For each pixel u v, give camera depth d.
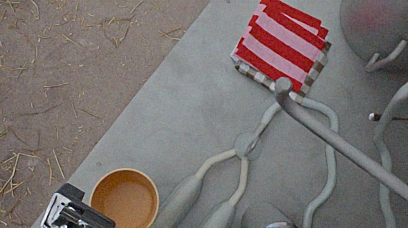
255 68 0.539
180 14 1.336
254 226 0.432
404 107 0.553
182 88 0.558
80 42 1.327
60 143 1.287
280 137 0.549
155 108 0.555
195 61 0.562
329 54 0.562
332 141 0.139
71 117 1.297
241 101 0.555
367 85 0.557
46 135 1.291
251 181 0.542
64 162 1.280
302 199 0.539
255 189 0.541
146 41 1.326
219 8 0.571
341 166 0.544
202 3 1.340
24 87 1.310
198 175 0.515
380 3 0.440
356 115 0.552
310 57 0.549
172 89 0.558
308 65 0.548
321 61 0.555
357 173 0.542
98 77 1.312
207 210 0.538
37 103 1.303
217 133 0.550
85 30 1.332
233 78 0.559
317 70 0.555
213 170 0.544
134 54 1.321
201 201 0.539
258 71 0.543
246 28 0.555
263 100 0.555
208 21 0.569
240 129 0.550
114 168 0.545
